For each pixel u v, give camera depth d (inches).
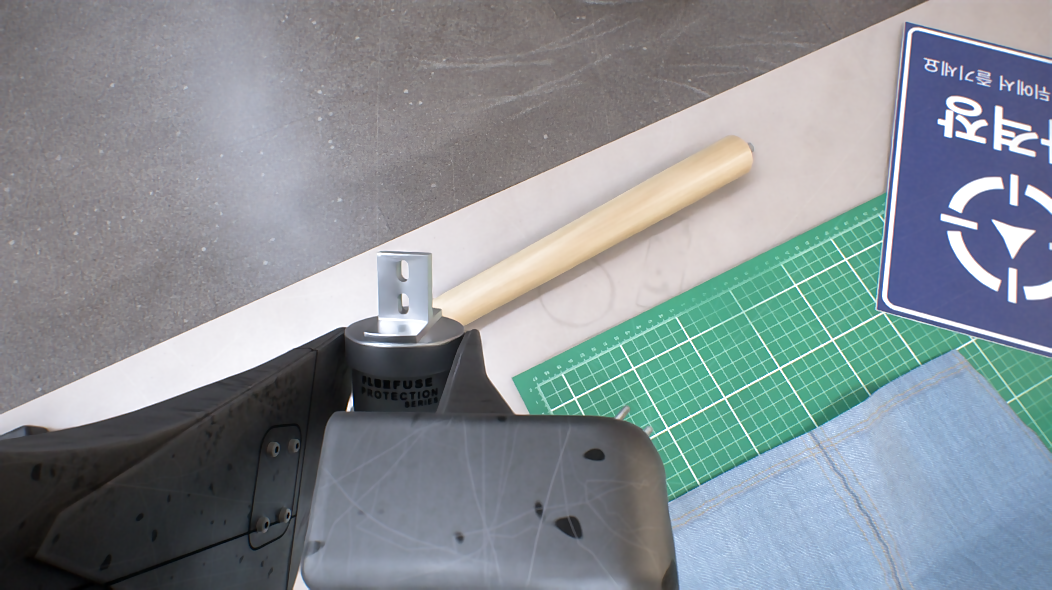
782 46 56.81
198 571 3.42
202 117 51.96
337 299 17.69
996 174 19.69
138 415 3.39
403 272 18.04
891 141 20.20
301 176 50.51
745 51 56.46
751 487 16.16
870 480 15.68
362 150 51.52
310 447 4.93
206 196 49.59
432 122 52.68
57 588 2.47
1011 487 16.45
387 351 5.11
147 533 2.96
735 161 18.26
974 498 16.31
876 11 58.62
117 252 47.74
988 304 18.20
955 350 17.66
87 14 54.95
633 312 17.91
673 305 17.89
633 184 19.30
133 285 46.92
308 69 53.95
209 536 3.51
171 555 3.16
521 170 51.49
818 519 15.91
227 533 3.71
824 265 18.49
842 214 19.08
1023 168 19.80
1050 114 20.54
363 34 55.41
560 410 16.77
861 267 18.52
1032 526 15.72
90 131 51.11
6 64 52.91
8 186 49.20
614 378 17.11
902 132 20.07
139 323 45.98
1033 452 16.77
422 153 51.65
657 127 20.02
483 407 3.62
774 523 15.91
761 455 16.46
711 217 19.02
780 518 15.95
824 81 20.88
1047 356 17.74
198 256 47.89
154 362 16.90
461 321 16.78
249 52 54.29
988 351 17.80
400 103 53.18
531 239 18.54
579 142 52.60
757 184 19.47
